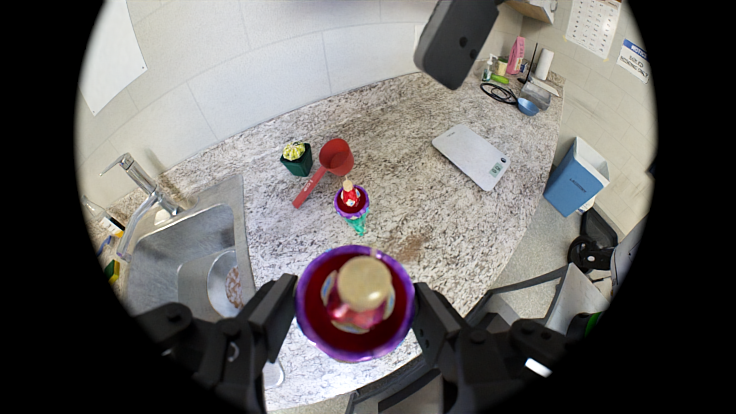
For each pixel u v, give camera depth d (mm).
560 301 145
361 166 445
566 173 819
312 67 463
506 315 420
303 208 357
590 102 665
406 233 304
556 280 509
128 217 213
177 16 183
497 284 693
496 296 523
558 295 168
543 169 358
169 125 283
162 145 285
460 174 398
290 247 286
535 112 538
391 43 550
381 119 599
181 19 194
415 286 59
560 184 885
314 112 525
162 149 288
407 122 578
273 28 345
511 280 676
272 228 316
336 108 560
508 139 477
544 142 443
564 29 681
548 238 782
